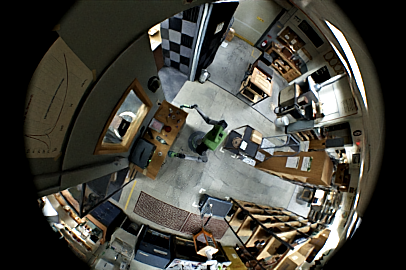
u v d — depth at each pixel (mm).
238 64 3281
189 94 2675
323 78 2807
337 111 1367
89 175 504
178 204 2140
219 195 2394
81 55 194
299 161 1382
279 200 2770
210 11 886
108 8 149
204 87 2805
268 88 2256
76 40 127
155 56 2042
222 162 2562
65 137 253
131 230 1544
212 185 2406
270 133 3065
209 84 2857
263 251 759
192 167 2386
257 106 3113
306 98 2255
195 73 2395
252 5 2051
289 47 2842
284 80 3860
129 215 1757
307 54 2443
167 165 2269
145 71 778
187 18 1159
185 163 2368
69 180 281
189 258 1200
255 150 1928
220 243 2082
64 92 187
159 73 2589
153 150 1305
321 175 858
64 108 212
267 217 1619
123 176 1336
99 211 1146
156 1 325
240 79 3154
